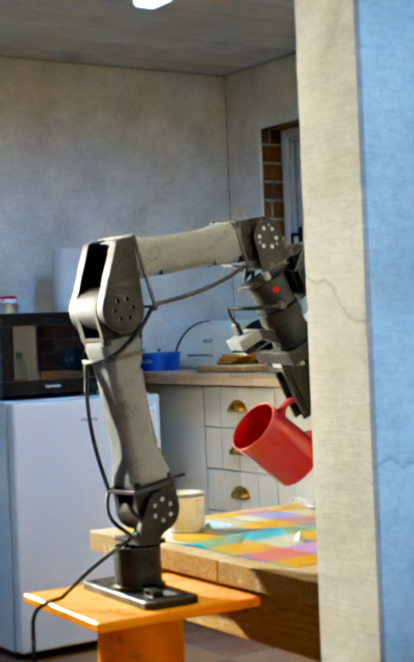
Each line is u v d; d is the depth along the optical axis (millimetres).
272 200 5162
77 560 4236
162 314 5123
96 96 4982
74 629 4224
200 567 1735
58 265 4622
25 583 4132
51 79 4877
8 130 4775
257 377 4121
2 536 4218
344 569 1291
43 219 4845
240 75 5220
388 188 1265
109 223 5000
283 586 1580
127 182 5049
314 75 1305
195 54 4862
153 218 5111
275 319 1788
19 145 4798
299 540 1809
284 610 1682
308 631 1640
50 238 4859
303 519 2015
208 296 5246
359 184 1252
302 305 5166
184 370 4785
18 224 4788
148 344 5084
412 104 1285
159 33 4495
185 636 4452
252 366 4326
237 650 4230
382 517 1251
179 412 4594
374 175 1256
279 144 5187
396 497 1262
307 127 1317
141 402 1654
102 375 1652
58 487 4204
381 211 1260
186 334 5060
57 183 4881
